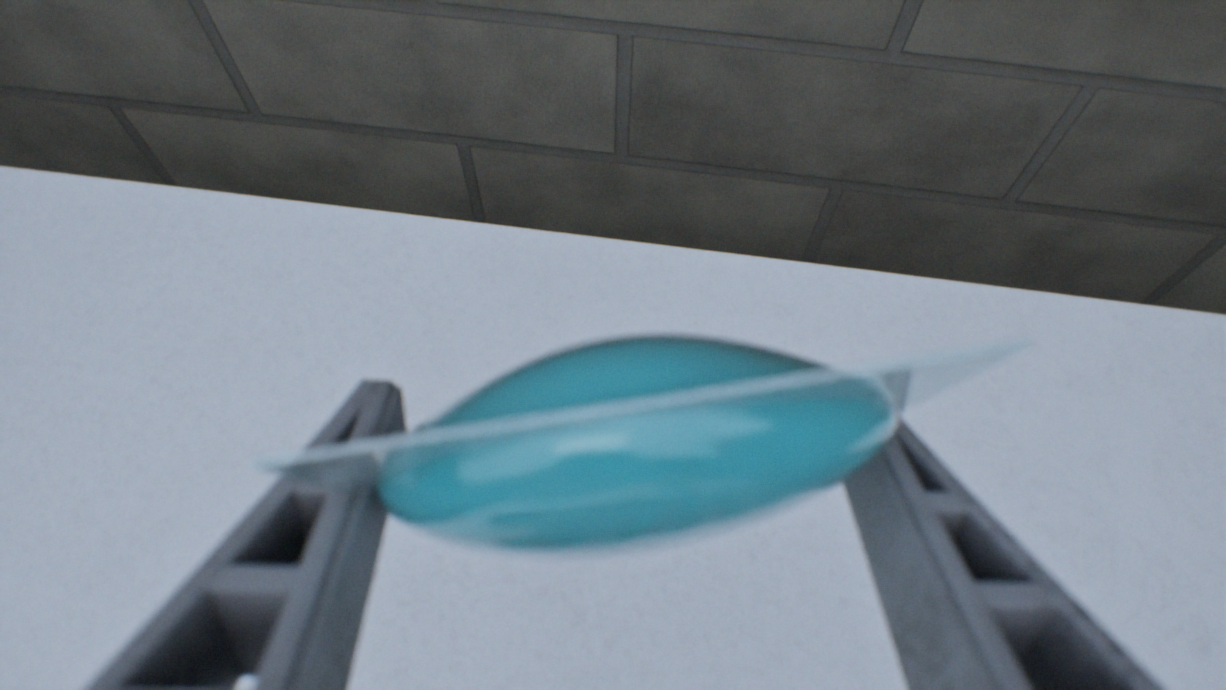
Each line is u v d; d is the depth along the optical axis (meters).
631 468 0.065
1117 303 0.385
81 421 0.351
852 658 0.307
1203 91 0.523
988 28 0.505
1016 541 0.079
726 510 0.072
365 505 0.080
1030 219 0.660
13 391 0.358
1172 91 0.527
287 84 0.644
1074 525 0.333
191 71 0.646
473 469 0.067
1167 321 0.380
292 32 0.593
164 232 0.400
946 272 0.743
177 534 0.328
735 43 0.545
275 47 0.609
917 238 0.704
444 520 0.071
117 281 0.386
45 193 0.412
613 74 0.586
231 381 0.361
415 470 0.072
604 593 0.318
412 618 0.313
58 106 0.710
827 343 0.373
